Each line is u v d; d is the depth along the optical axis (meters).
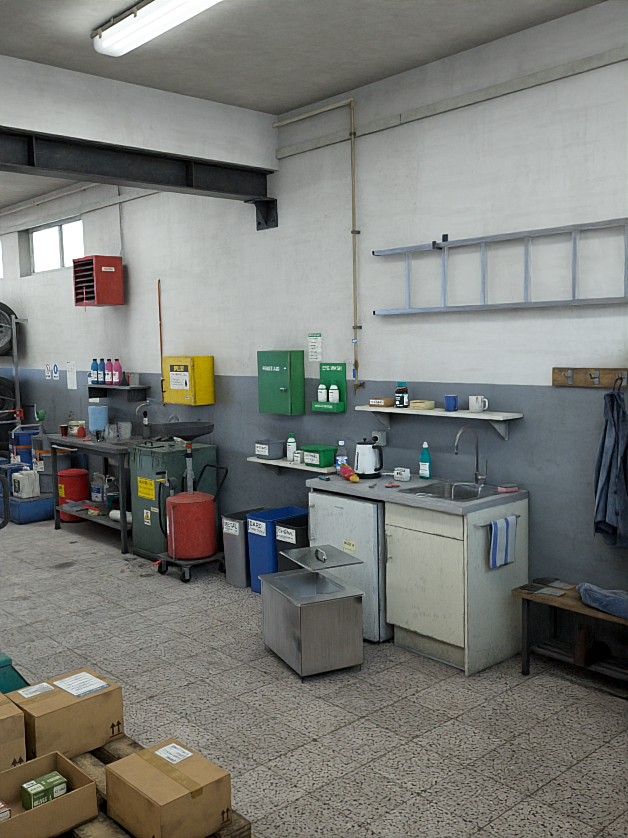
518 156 4.425
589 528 4.290
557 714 3.836
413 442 5.151
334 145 5.460
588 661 4.030
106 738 3.348
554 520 4.441
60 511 8.152
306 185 5.696
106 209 7.814
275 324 6.073
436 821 3.017
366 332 5.379
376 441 5.326
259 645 4.765
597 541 4.262
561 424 4.361
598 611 3.910
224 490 6.740
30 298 9.270
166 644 4.816
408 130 4.978
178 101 5.310
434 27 4.269
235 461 6.592
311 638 4.213
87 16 4.034
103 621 5.240
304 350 5.854
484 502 4.271
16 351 9.302
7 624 5.232
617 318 4.081
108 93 4.982
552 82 4.243
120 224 7.598
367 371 5.402
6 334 9.377
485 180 4.594
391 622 4.640
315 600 4.204
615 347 4.101
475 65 4.584
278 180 5.914
